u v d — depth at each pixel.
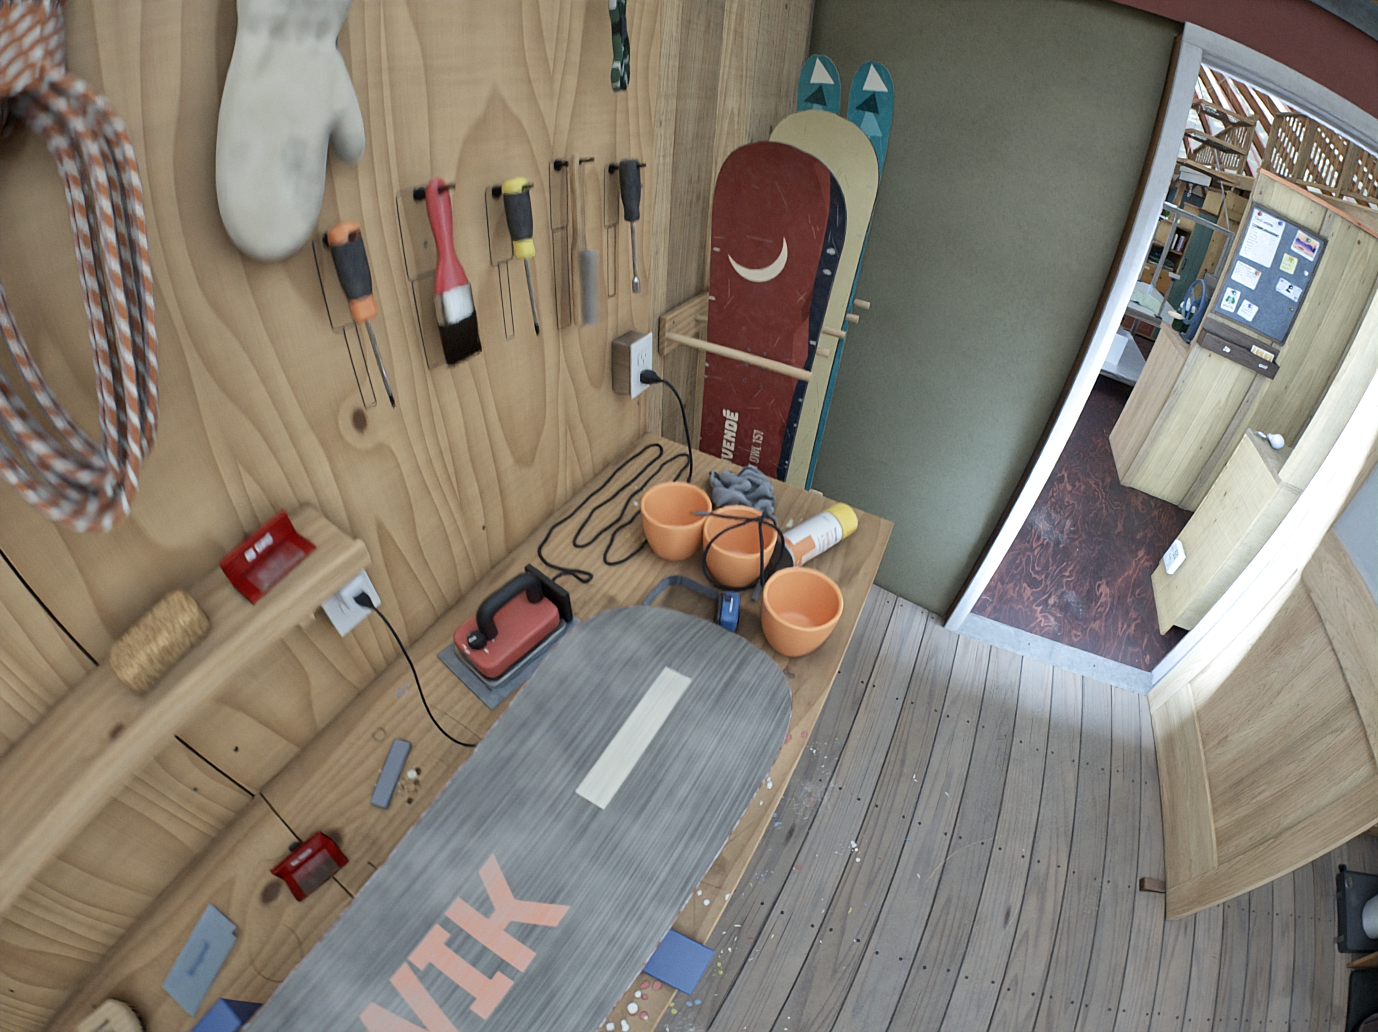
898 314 1.547
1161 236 4.739
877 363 1.669
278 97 0.300
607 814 0.477
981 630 1.930
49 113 0.145
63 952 0.191
